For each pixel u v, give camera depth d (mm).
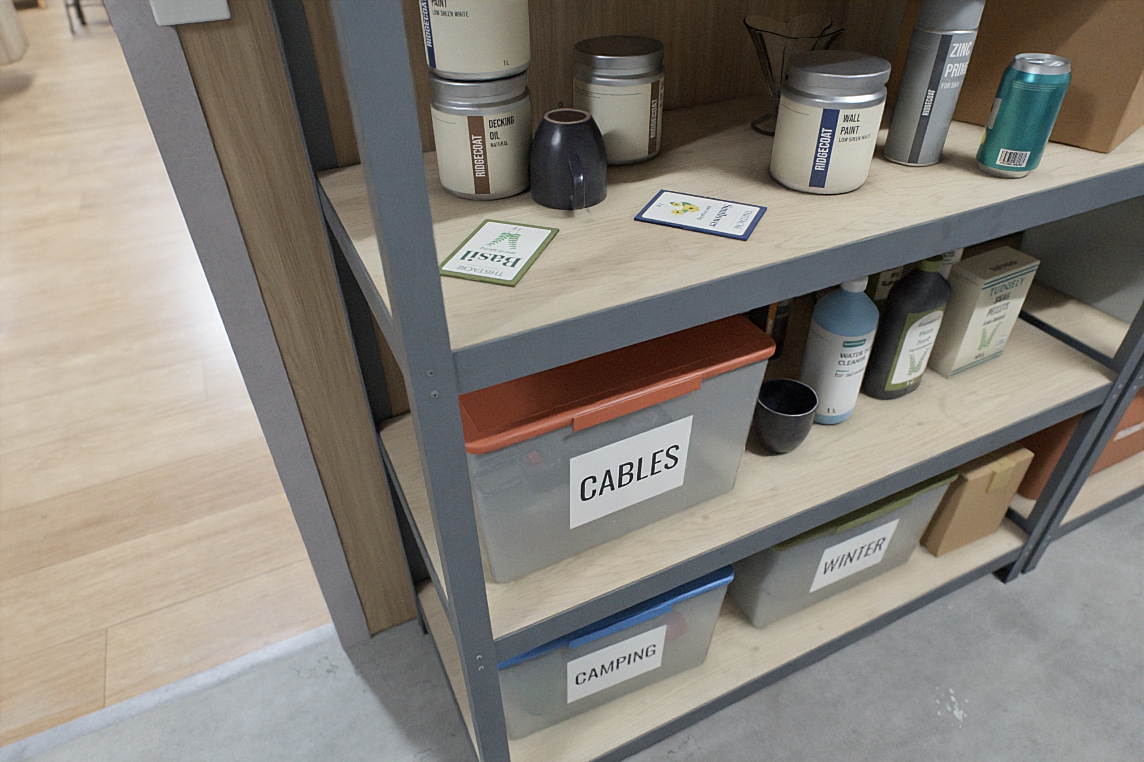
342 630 1369
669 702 1182
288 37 798
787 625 1291
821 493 997
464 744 1253
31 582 1538
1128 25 823
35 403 2018
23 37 4612
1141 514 1640
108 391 2056
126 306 2421
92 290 2509
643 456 857
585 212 780
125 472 1796
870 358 1140
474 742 1136
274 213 900
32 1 6783
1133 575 1509
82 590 1519
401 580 1367
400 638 1419
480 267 681
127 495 1734
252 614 1467
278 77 820
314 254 950
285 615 1464
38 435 1911
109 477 1783
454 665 1240
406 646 1405
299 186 895
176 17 742
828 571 1254
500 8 698
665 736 1178
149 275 2587
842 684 1330
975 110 972
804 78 750
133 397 2033
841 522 1157
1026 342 1273
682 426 857
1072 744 1238
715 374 820
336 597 1314
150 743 1263
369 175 483
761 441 1054
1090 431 1246
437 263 528
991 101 954
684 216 761
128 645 1415
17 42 4436
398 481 1029
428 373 576
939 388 1175
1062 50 875
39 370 2141
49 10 6431
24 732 1282
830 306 1012
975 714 1282
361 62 433
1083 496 1524
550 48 937
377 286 662
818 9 1079
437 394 591
